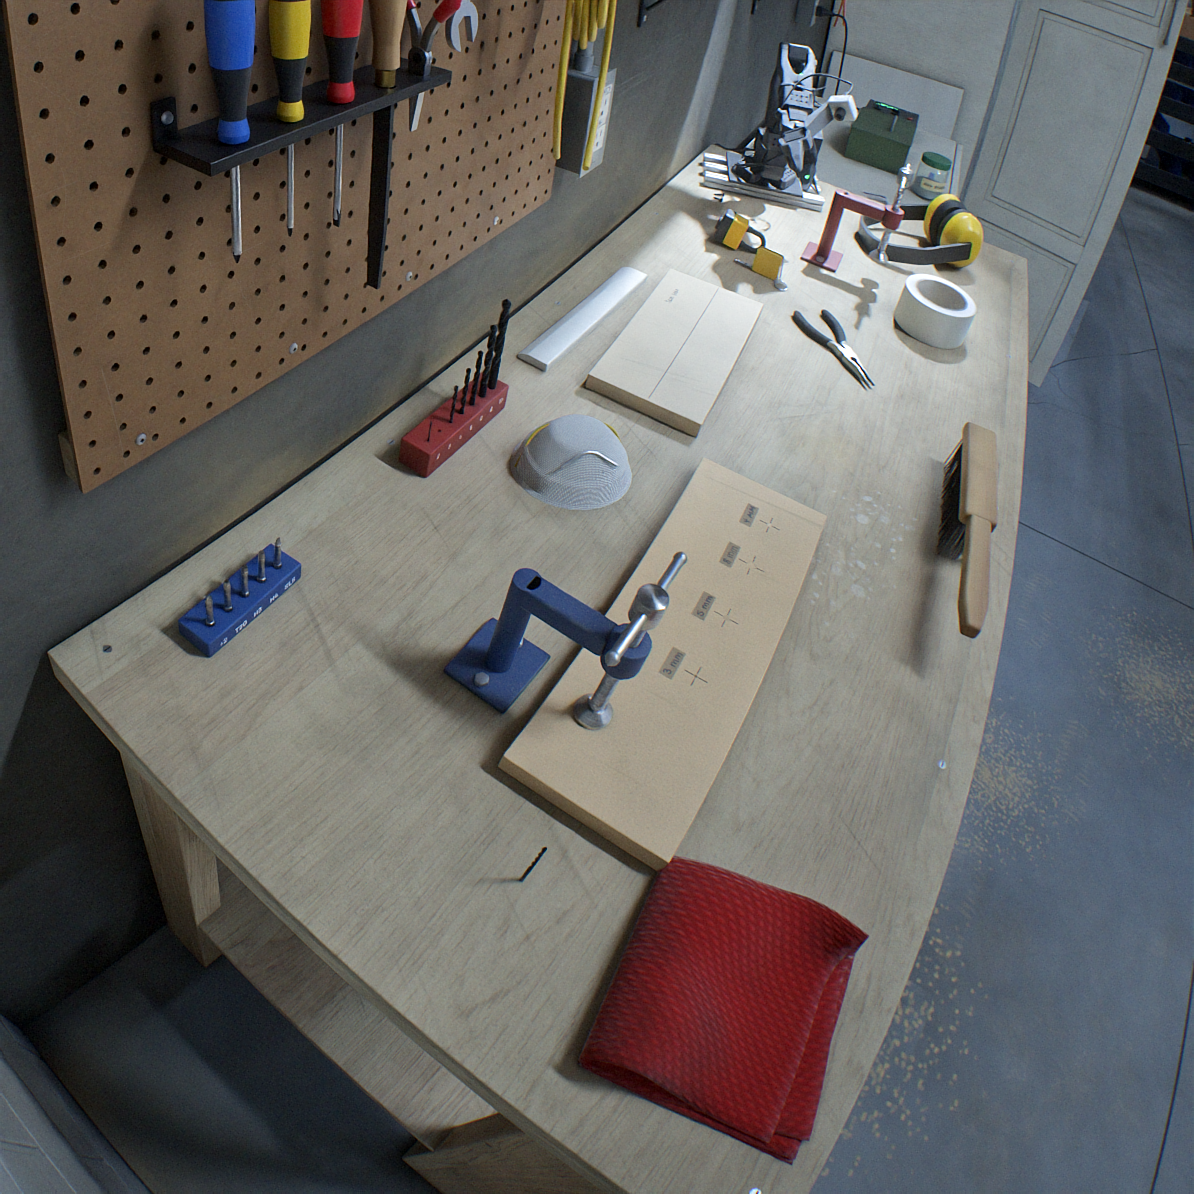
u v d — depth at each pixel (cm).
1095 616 119.4
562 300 101.5
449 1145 54.8
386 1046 71.0
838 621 54.9
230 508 72.0
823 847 39.0
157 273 52.2
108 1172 57.9
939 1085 57.6
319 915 41.8
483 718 53.5
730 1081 27.4
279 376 69.7
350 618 62.9
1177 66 271.3
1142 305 218.1
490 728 52.7
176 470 64.7
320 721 54.7
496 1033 33.7
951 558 57.3
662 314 93.9
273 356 63.7
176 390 57.3
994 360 80.8
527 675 55.7
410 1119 62.5
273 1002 77.4
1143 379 182.6
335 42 49.5
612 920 38.6
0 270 47.1
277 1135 76.0
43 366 51.7
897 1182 47.8
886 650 51.2
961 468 60.8
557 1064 31.3
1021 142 180.9
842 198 100.3
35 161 43.2
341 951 39.6
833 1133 22.8
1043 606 126.9
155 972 99.3
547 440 73.7
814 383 82.2
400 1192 66.8
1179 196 299.1
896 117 157.8
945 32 193.0
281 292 61.5
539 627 60.1
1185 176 295.9
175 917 96.0
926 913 32.3
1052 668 113.2
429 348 87.2
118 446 55.3
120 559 64.0
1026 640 121.3
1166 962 53.5
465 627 61.0
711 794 44.8
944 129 199.7
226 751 53.0
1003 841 87.4
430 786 49.2
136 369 53.9
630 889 40.2
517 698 54.6
